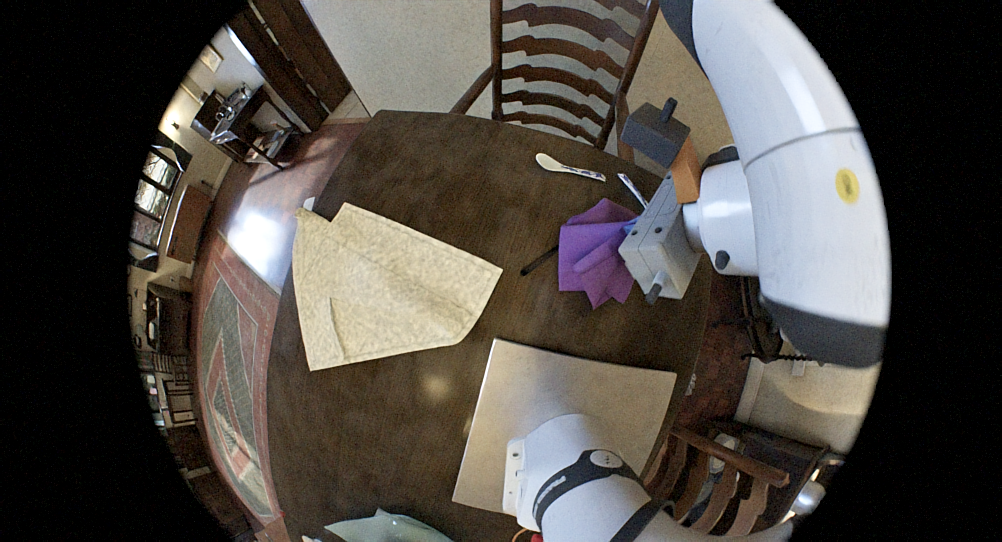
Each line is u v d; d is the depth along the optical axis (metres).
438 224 0.367
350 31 0.475
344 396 0.316
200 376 0.942
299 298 0.335
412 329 0.333
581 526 0.102
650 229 0.160
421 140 0.403
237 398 0.952
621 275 0.312
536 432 0.282
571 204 0.369
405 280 0.338
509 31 0.500
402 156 0.397
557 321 0.336
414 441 0.303
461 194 0.376
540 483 0.190
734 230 0.099
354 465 0.289
